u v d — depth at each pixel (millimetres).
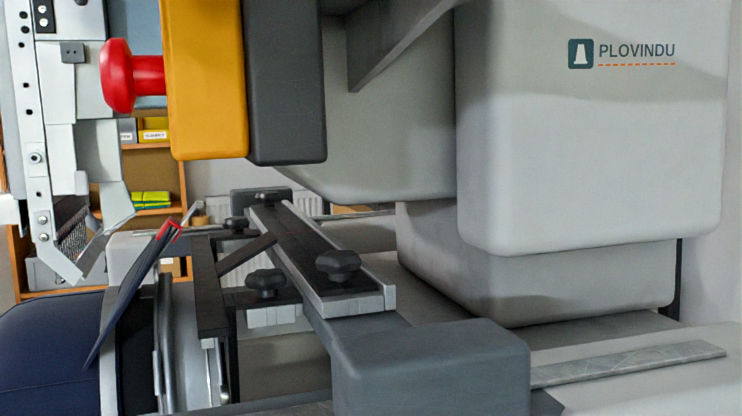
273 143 331
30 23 455
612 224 463
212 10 319
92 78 474
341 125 473
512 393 288
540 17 425
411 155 492
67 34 463
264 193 759
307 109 334
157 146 3161
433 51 485
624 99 452
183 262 3548
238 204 881
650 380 351
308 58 331
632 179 463
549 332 532
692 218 483
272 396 844
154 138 3179
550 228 449
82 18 464
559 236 452
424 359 275
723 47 470
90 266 526
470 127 461
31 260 3071
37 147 466
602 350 396
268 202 760
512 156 433
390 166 488
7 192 497
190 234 831
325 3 407
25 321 512
